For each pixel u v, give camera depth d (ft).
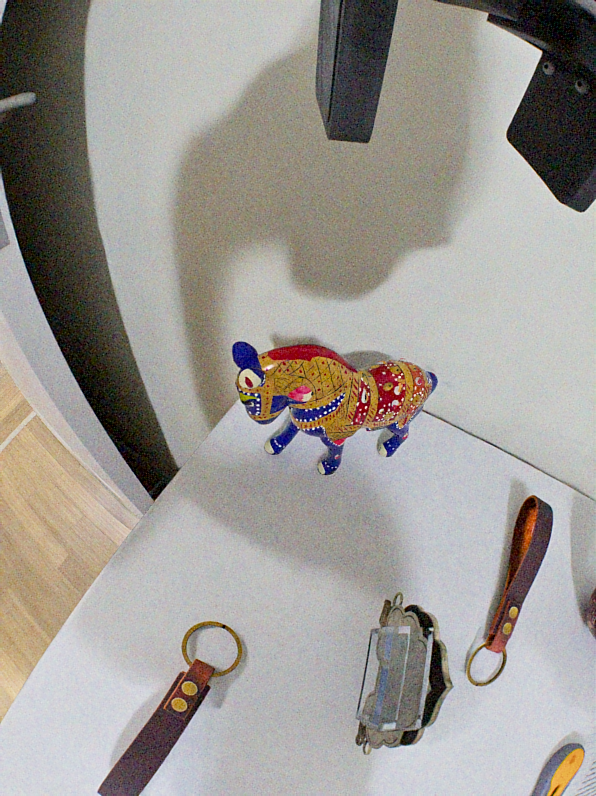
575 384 0.549
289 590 0.492
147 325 1.273
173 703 0.302
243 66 0.395
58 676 0.297
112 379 1.958
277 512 0.589
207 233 0.796
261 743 0.296
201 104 0.499
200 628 0.428
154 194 0.762
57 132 0.660
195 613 0.445
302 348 0.408
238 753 0.277
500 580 0.505
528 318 0.535
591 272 0.380
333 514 0.596
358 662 0.409
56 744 0.185
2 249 0.512
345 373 0.457
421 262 0.593
